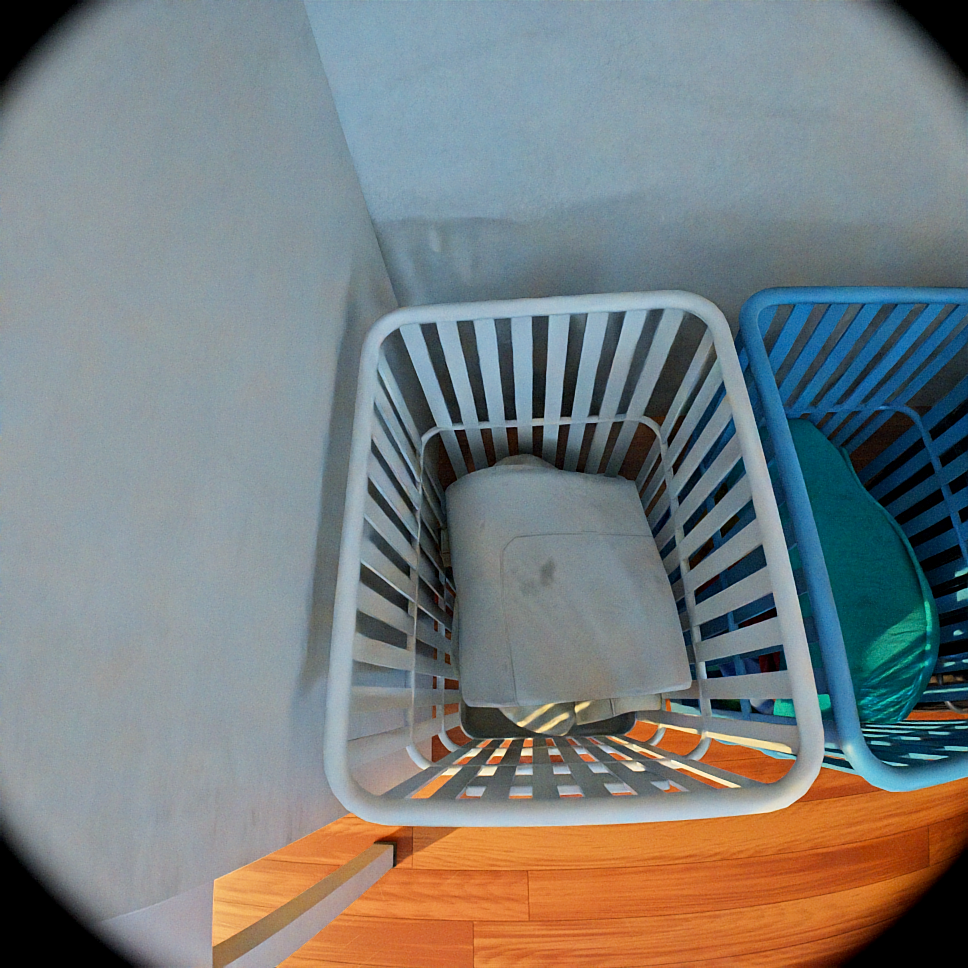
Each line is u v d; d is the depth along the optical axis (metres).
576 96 0.481
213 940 0.701
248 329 0.308
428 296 0.726
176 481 0.235
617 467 0.738
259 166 0.322
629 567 0.542
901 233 0.614
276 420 0.341
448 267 0.679
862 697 0.521
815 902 0.669
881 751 0.395
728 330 0.433
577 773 0.422
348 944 0.697
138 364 0.211
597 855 0.731
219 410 0.274
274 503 0.333
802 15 0.398
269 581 0.321
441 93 0.477
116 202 0.195
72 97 0.165
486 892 0.720
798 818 0.724
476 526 0.583
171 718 0.217
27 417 0.155
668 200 0.588
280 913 0.451
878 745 0.421
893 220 0.597
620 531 0.575
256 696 0.294
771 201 0.584
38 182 0.155
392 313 0.465
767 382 0.408
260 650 0.303
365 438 0.415
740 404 0.402
